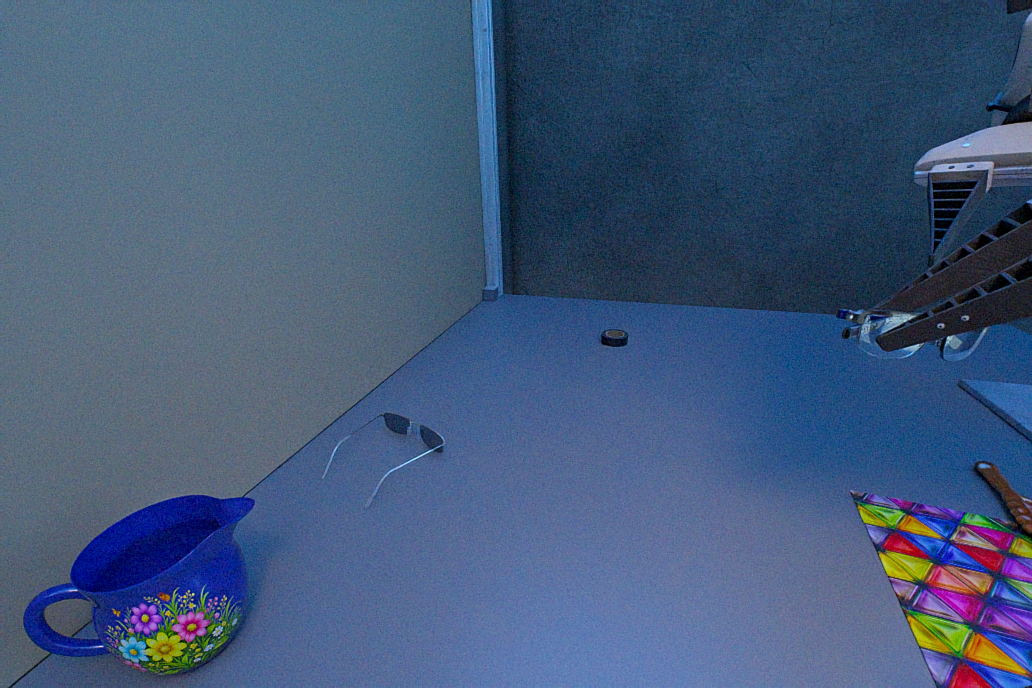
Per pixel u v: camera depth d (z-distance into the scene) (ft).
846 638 1.236
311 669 1.195
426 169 3.017
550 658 1.206
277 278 1.892
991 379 2.586
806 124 4.156
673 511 1.691
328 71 2.065
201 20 1.488
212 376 1.646
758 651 1.209
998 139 1.248
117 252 1.316
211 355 1.635
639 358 2.970
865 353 2.957
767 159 4.356
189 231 1.515
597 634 1.263
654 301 5.242
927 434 2.105
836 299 4.650
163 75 1.392
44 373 1.181
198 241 1.548
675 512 1.686
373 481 1.891
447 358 3.046
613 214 4.999
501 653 1.221
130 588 0.994
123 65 1.287
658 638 1.249
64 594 1.068
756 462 1.946
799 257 4.603
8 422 1.122
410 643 1.252
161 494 1.506
